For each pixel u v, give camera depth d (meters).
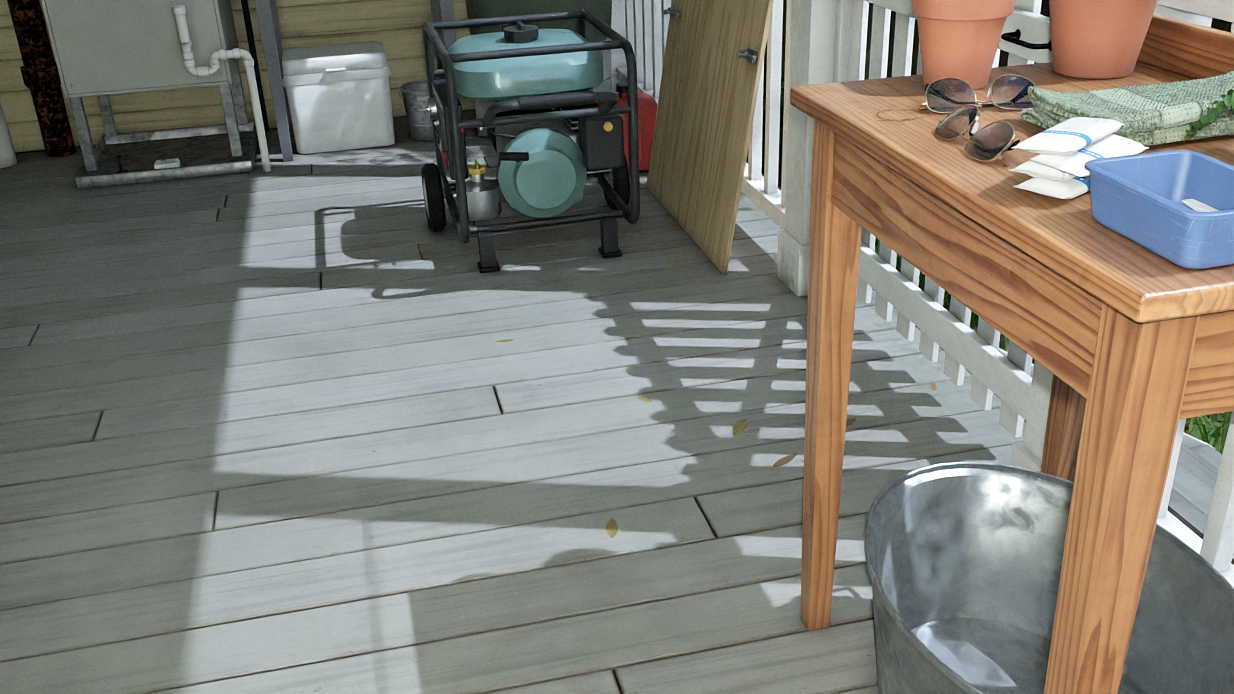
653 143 3.656
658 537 1.994
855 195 1.376
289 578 1.928
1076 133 1.023
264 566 1.965
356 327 2.831
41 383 2.619
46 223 3.630
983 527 1.715
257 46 4.440
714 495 2.105
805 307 2.838
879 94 1.397
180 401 2.514
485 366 2.612
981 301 1.123
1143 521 0.971
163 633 1.817
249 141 4.396
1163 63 1.453
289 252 3.316
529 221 3.154
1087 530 0.991
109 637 1.808
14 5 4.074
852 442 2.255
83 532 2.074
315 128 4.196
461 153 2.915
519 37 3.098
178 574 1.950
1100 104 1.200
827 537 1.688
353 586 1.902
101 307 3.003
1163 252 0.892
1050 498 1.658
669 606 1.825
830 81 2.685
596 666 1.707
